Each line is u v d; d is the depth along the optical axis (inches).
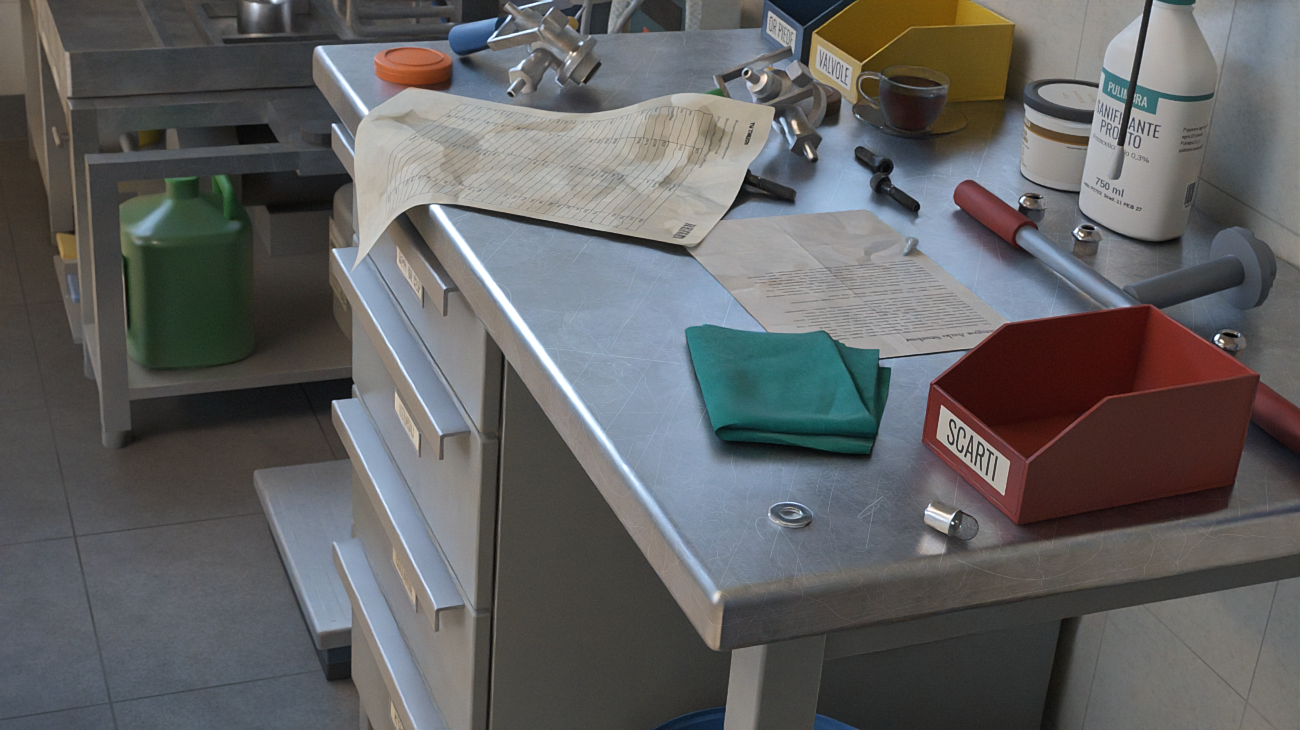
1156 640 67.17
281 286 125.33
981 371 45.34
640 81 69.99
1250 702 62.54
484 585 60.64
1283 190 58.58
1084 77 67.91
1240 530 43.74
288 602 98.87
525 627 61.88
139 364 113.45
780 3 75.83
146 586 99.24
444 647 65.14
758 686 41.75
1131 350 47.15
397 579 70.97
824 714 68.60
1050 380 46.43
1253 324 53.60
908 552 40.97
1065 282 55.40
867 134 66.34
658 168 61.50
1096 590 44.73
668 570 41.24
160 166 105.60
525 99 67.13
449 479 62.19
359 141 63.50
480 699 62.61
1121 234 59.30
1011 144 66.51
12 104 156.52
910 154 64.74
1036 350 45.80
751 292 53.00
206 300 111.83
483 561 60.21
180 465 110.91
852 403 46.30
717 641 39.42
